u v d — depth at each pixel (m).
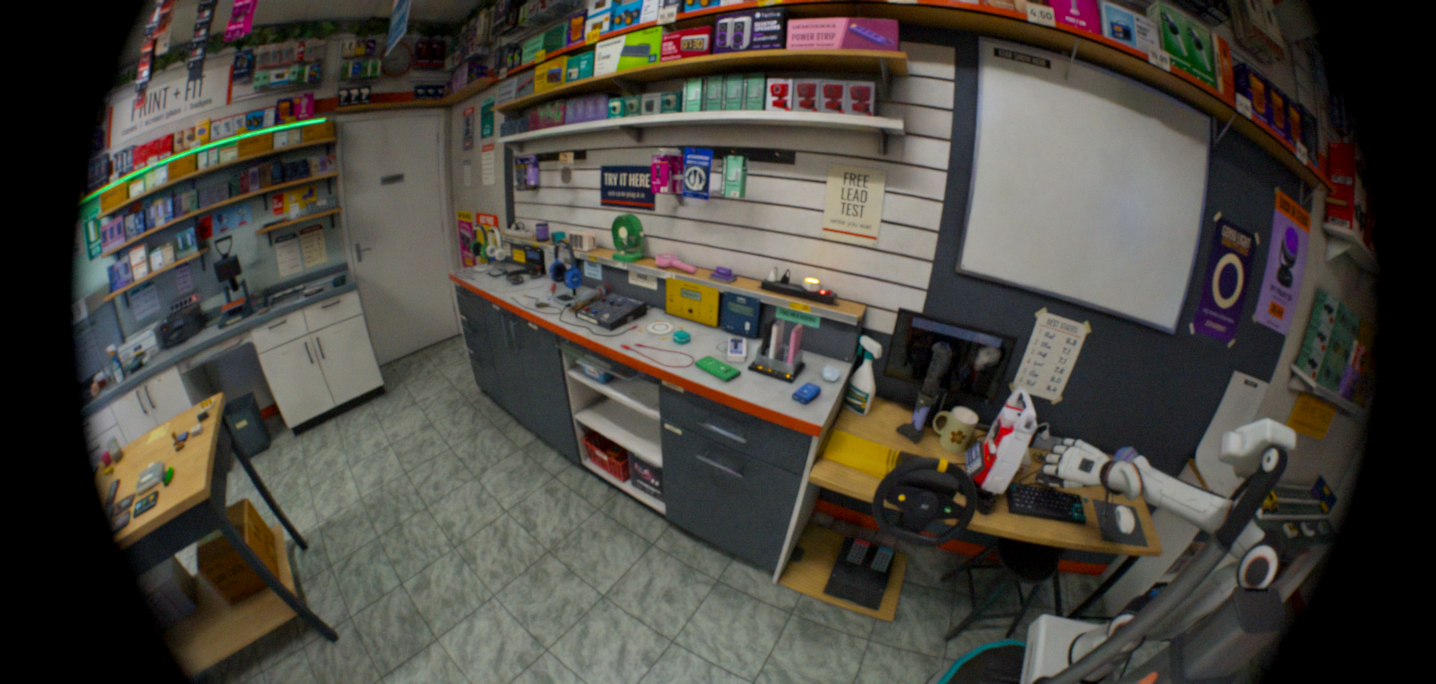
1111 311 0.797
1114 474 0.474
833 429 1.148
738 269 1.488
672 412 1.214
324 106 1.381
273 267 1.308
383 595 0.782
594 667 0.844
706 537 1.363
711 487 1.239
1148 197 0.635
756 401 1.021
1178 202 0.562
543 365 1.577
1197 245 0.539
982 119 0.888
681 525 1.420
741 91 1.125
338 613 0.577
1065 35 0.577
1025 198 0.888
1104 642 0.240
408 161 2.210
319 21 1.019
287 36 0.827
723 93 1.158
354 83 1.538
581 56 1.348
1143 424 0.770
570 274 1.535
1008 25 0.682
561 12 1.490
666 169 1.354
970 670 0.619
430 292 2.688
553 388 1.590
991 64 0.811
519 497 1.533
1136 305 0.738
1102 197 0.739
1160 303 0.677
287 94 1.052
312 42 1.019
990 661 0.624
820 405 1.013
